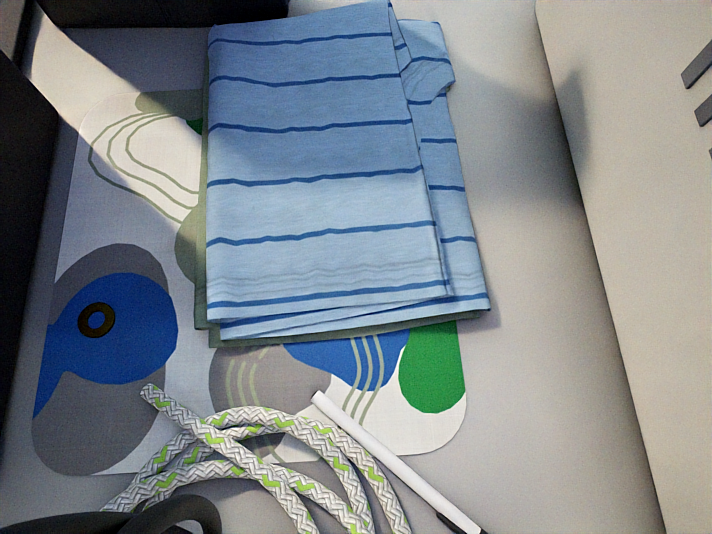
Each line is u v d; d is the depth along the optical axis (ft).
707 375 0.641
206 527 0.518
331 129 0.982
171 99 1.079
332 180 0.941
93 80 1.103
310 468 0.817
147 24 1.146
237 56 1.021
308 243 0.899
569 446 0.827
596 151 0.885
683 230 0.670
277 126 0.983
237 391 0.858
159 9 1.105
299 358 0.877
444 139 1.022
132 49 1.134
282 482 0.764
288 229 0.909
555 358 0.879
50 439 0.832
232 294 0.868
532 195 0.995
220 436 0.779
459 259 0.905
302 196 0.929
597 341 0.889
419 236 0.903
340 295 0.884
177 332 0.895
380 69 1.036
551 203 0.988
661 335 0.731
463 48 1.130
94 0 1.081
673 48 0.669
